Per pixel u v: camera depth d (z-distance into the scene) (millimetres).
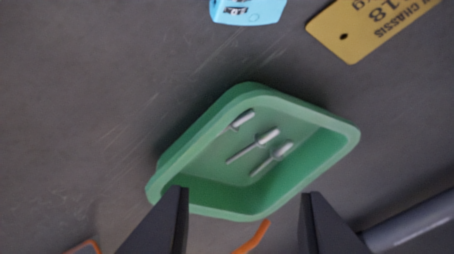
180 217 147
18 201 384
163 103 354
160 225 139
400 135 452
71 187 388
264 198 433
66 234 426
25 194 381
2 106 322
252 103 339
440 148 482
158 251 130
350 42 357
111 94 337
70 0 285
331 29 344
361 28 351
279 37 340
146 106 352
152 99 349
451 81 419
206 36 324
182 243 140
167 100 353
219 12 296
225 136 389
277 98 342
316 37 346
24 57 302
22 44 296
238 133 390
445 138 473
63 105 333
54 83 320
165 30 314
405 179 505
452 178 526
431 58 394
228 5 295
